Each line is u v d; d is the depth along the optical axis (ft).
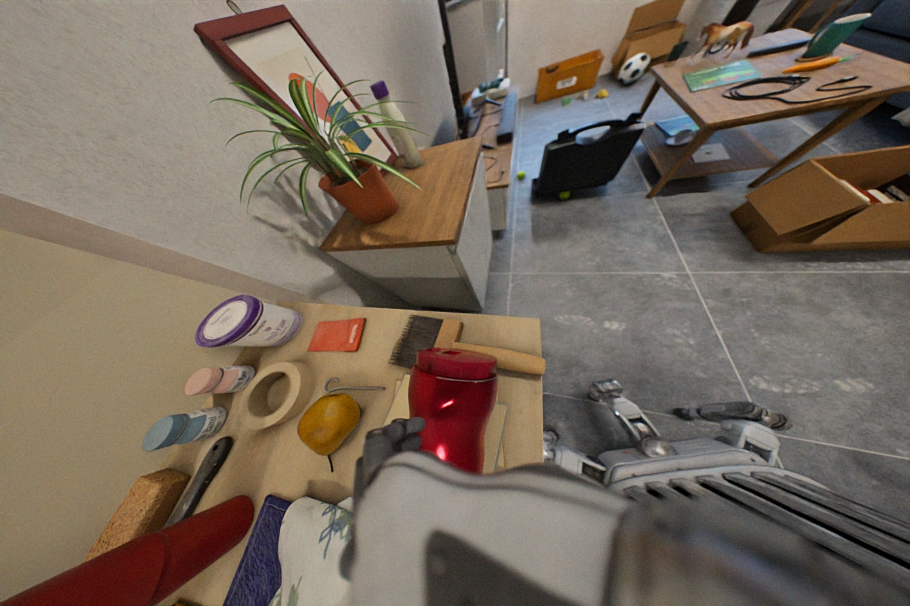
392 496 0.201
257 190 1.353
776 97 2.399
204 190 1.124
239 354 1.299
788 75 2.535
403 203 1.733
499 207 3.380
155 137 0.962
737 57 3.101
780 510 1.023
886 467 1.680
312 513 0.639
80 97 0.793
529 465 0.207
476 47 3.329
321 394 0.933
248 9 1.251
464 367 0.507
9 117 0.686
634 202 3.851
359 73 2.120
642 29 6.178
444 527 0.168
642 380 2.415
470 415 0.481
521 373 0.748
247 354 1.218
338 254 1.813
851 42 3.394
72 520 0.820
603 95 6.247
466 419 0.479
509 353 0.720
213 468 0.852
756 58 2.952
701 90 2.906
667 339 2.562
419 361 0.570
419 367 0.560
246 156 1.287
